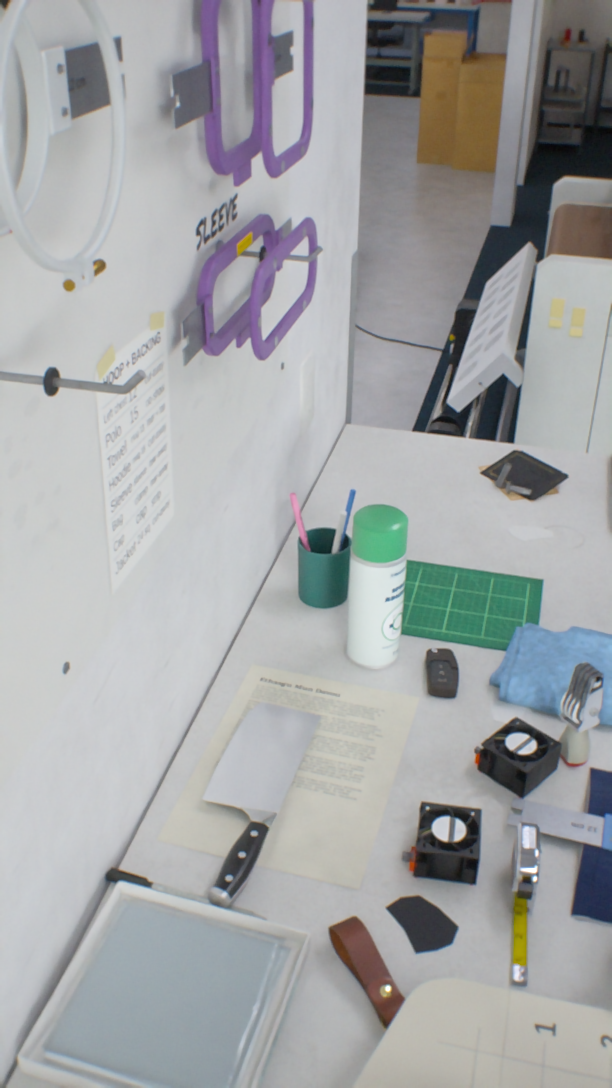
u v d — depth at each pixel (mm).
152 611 1026
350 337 1824
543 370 2988
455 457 1777
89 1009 871
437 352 4630
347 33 1485
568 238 3268
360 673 1277
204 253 989
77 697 873
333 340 1695
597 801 1080
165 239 887
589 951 939
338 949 935
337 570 1364
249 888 996
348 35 1493
